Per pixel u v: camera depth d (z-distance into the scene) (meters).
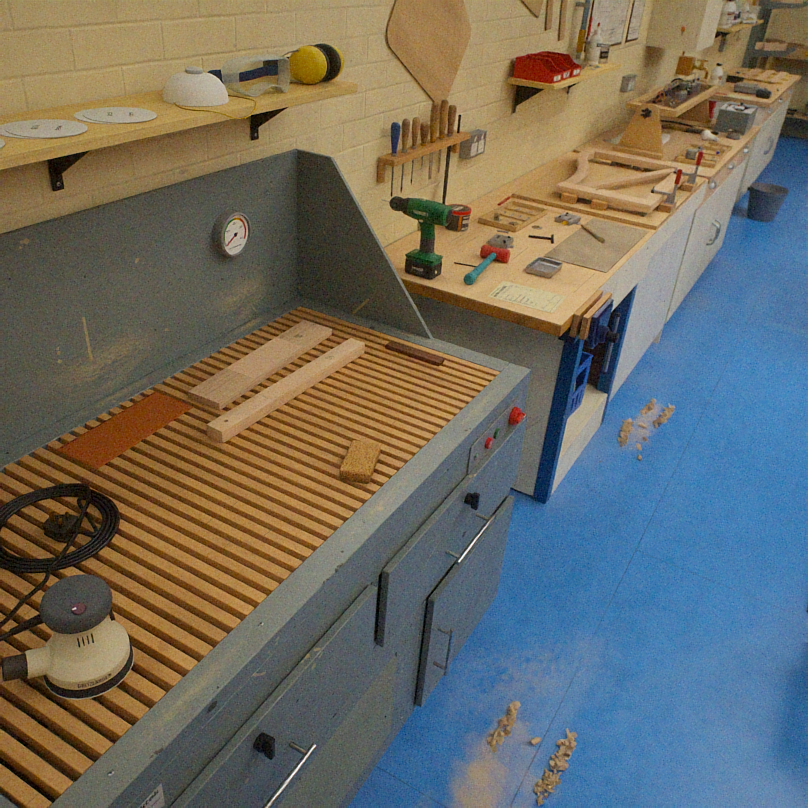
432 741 2.078
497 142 3.242
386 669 1.752
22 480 1.492
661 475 3.199
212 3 1.676
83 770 0.995
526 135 3.500
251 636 1.198
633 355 3.664
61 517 1.362
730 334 4.428
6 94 1.342
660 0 4.576
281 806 1.464
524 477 2.980
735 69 7.587
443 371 1.964
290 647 1.271
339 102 2.190
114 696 1.091
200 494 1.494
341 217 2.085
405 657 1.845
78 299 1.593
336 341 2.059
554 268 2.614
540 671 2.302
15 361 1.509
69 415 1.672
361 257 2.108
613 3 3.938
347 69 2.173
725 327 4.505
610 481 3.138
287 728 1.315
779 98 6.739
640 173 3.721
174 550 1.346
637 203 3.109
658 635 2.455
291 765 1.438
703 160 4.102
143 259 1.712
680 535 2.881
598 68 3.507
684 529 2.913
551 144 3.825
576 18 3.575
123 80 1.541
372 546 1.440
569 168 3.705
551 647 2.383
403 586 1.605
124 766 1.003
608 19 3.950
